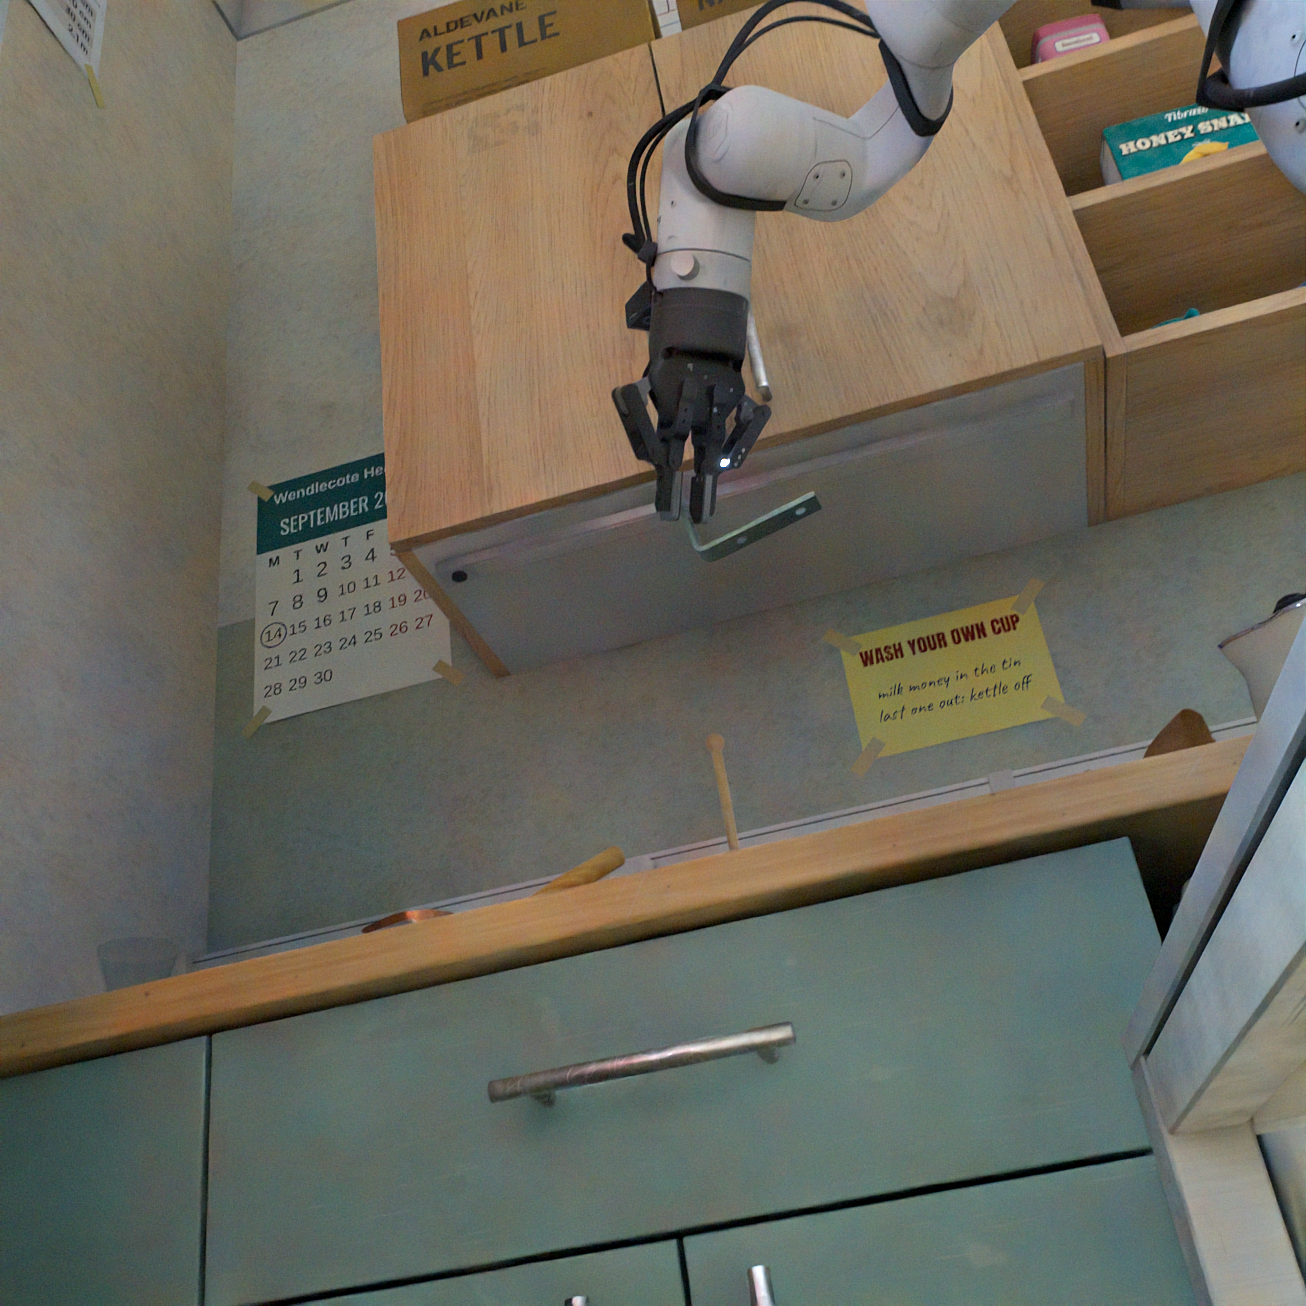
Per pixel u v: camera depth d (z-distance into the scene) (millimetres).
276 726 1706
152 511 1715
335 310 2012
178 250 1964
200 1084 855
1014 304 1311
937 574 1548
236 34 2371
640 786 1532
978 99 1441
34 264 1593
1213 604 1443
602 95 1605
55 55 1760
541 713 1609
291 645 1753
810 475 1358
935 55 908
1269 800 365
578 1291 739
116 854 1467
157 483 1744
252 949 1529
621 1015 801
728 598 1556
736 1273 722
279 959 854
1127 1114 704
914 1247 704
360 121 2192
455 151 1632
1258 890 392
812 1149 739
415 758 1629
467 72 1722
